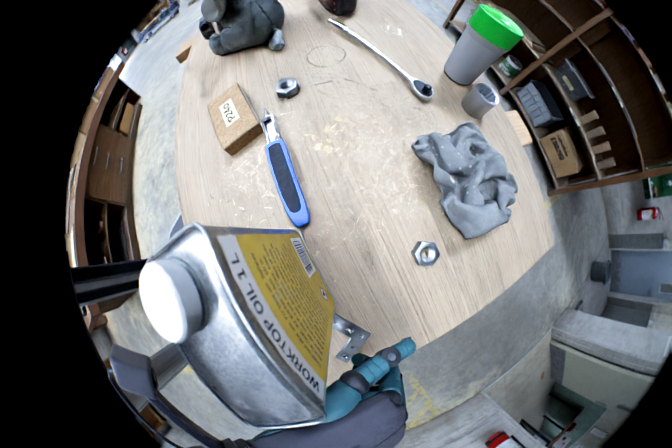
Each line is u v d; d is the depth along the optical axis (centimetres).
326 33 24.1
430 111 26.4
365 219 24.0
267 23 16.6
